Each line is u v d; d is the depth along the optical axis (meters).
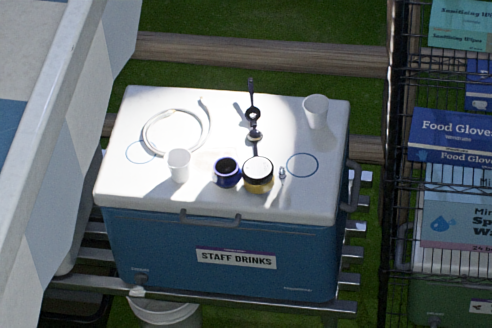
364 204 3.320
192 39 3.296
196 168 2.897
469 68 2.845
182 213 2.834
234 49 3.259
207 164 2.904
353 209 2.943
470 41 2.418
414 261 3.078
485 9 2.434
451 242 3.004
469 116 2.739
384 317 3.184
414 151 2.716
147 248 3.014
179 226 2.913
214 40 3.288
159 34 3.317
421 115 2.750
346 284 3.148
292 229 2.846
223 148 2.936
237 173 2.813
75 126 1.289
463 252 3.084
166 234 2.950
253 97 2.993
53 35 1.302
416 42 3.135
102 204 2.885
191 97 3.062
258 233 2.882
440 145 2.684
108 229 2.988
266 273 3.016
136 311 3.377
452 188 2.699
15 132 1.206
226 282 3.081
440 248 3.032
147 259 3.055
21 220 1.149
